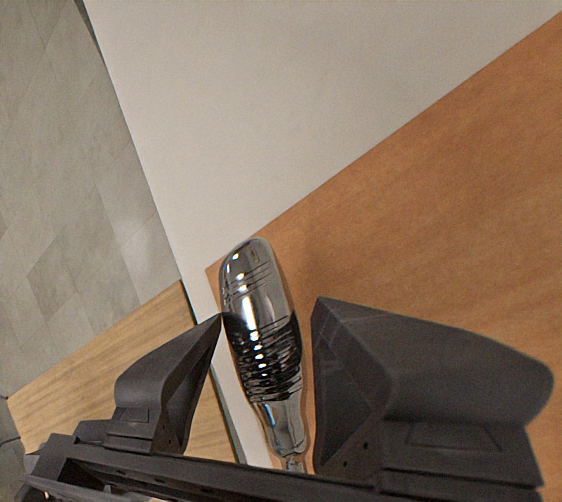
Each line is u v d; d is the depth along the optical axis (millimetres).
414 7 114
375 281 143
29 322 1480
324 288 155
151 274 1022
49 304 1358
